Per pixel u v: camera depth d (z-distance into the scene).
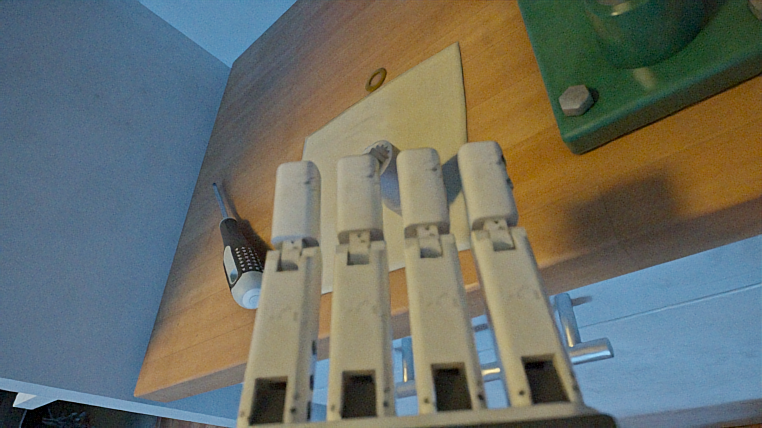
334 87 0.402
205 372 0.337
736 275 0.264
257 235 0.377
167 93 0.593
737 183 0.153
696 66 0.165
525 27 0.244
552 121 0.220
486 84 0.265
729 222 0.162
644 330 0.341
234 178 0.468
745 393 0.523
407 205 0.133
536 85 0.238
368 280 0.117
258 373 0.102
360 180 0.139
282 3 0.618
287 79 0.491
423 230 0.130
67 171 0.457
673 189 0.167
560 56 0.213
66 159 0.460
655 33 0.167
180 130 0.587
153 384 0.386
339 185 0.140
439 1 0.345
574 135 0.190
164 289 0.464
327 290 0.279
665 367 0.426
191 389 0.376
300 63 0.486
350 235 0.131
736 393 0.522
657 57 0.174
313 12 0.533
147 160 0.533
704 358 0.403
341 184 0.139
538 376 0.097
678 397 0.536
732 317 0.320
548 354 0.098
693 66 0.166
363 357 0.102
